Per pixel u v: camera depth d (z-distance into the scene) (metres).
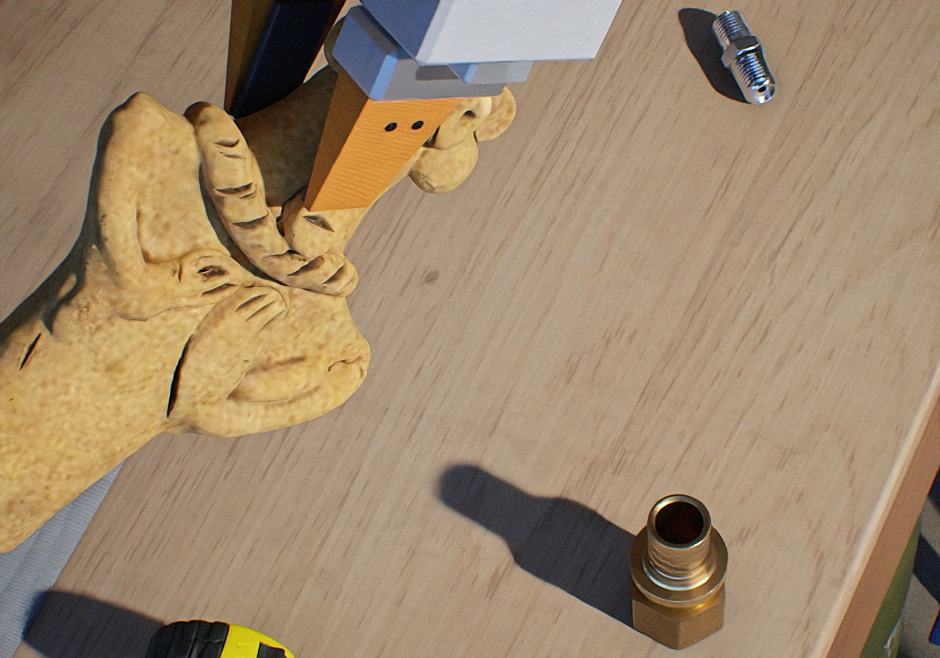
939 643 1.668
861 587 0.685
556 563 0.647
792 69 0.749
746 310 0.693
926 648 1.671
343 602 0.645
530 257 0.712
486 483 0.664
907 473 0.698
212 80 0.766
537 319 0.697
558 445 0.670
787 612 0.632
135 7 0.789
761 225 0.712
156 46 0.777
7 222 0.736
